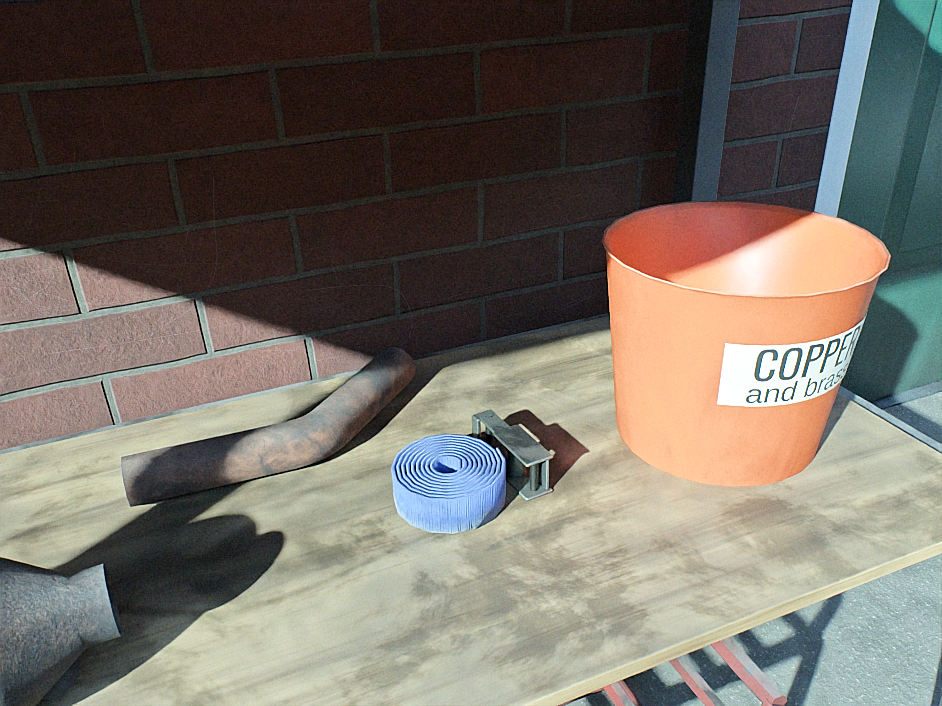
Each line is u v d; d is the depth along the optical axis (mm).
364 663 561
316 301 936
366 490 733
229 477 727
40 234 792
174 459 712
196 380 920
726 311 626
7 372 836
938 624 1018
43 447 814
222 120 813
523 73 917
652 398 711
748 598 603
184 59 776
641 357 702
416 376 916
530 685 541
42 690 510
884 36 1119
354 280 944
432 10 848
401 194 921
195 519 706
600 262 1073
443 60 875
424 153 911
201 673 559
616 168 1020
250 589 628
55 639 507
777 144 1106
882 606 1046
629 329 703
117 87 764
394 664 560
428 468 697
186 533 690
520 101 930
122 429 839
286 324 934
